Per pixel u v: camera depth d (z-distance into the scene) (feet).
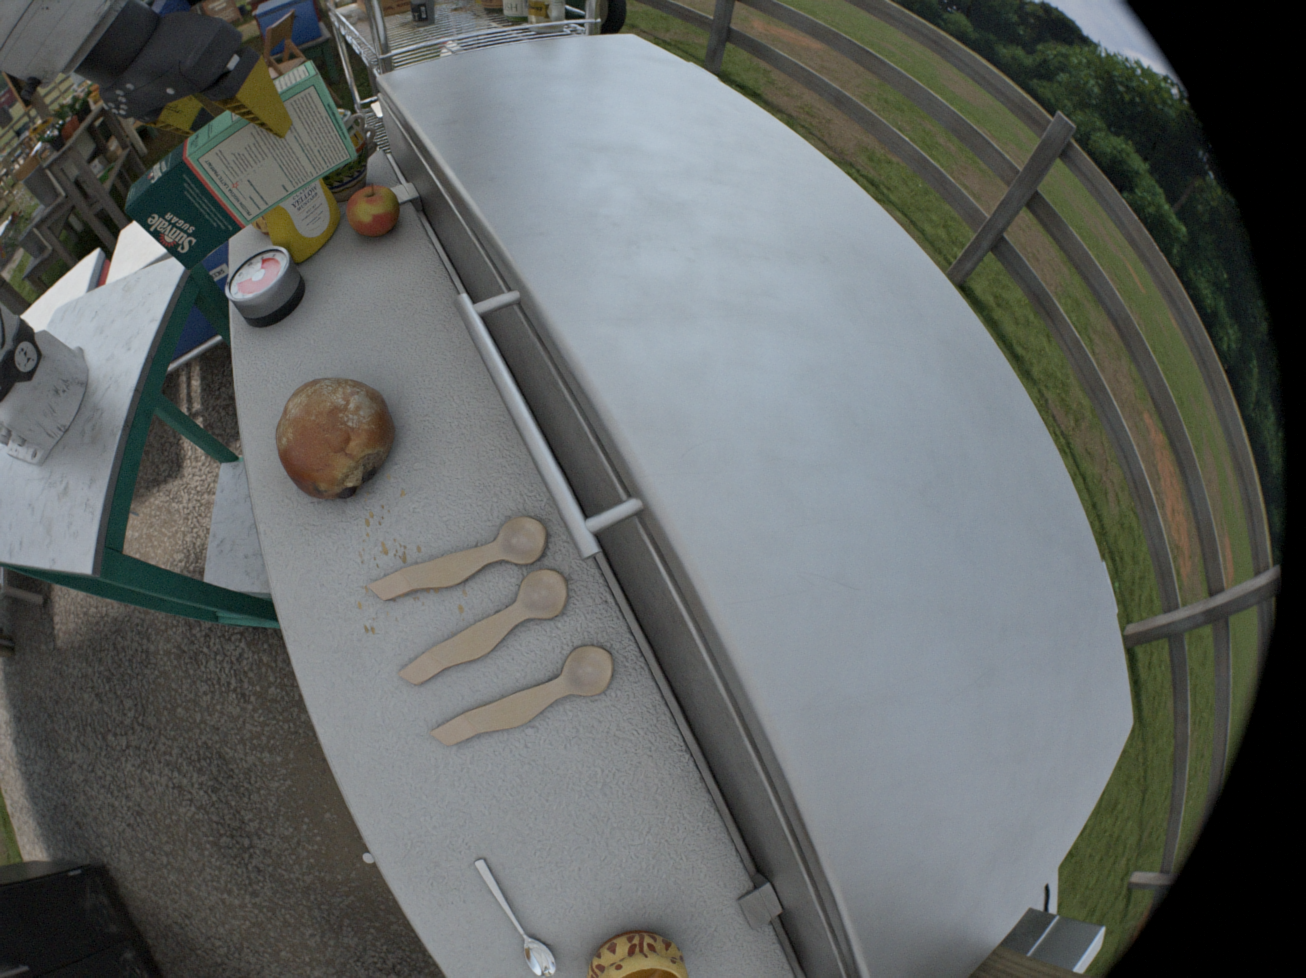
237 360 1.380
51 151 4.503
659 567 0.831
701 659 0.781
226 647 3.780
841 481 0.771
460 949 0.753
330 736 0.967
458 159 1.148
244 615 2.116
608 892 0.815
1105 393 3.252
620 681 1.013
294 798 3.270
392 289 1.454
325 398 1.064
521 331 1.074
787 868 0.655
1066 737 0.492
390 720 0.986
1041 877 0.340
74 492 1.220
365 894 2.934
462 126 1.231
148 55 0.386
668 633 0.925
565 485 0.812
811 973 0.628
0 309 0.885
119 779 3.132
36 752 3.050
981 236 4.526
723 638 0.688
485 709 0.979
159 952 2.235
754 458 0.792
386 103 1.534
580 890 0.820
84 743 3.231
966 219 4.824
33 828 2.551
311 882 2.944
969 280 5.553
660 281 0.946
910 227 6.021
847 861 0.510
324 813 3.233
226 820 3.119
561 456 1.228
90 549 1.139
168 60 0.411
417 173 1.486
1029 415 0.824
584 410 0.898
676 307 0.919
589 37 1.618
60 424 1.292
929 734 0.580
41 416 1.197
